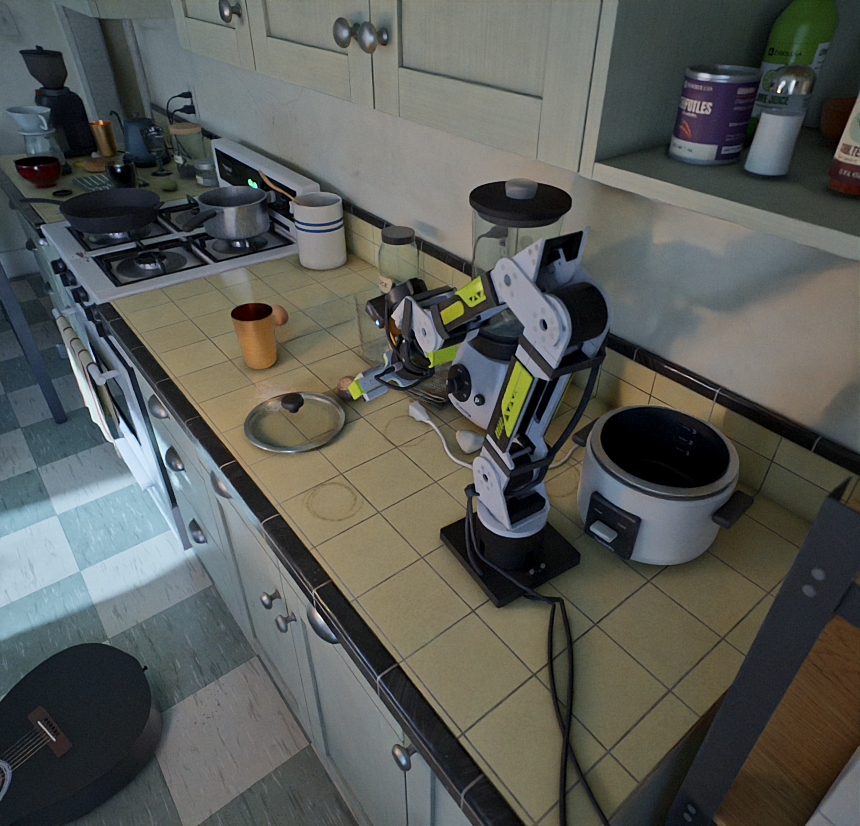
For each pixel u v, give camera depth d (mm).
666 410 902
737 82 562
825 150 654
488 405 1050
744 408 943
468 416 1098
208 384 1197
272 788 1473
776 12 687
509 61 661
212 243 1793
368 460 1025
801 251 818
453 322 743
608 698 706
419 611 793
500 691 710
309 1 909
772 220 501
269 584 1239
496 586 806
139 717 1486
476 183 1255
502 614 791
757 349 913
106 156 2449
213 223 1681
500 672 728
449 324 753
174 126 2162
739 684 530
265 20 1016
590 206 1055
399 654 745
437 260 1427
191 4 1225
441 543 883
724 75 560
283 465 1013
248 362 1225
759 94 689
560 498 960
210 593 1910
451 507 941
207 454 1045
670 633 774
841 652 769
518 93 661
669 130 665
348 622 777
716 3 618
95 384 1859
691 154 605
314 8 906
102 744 1442
